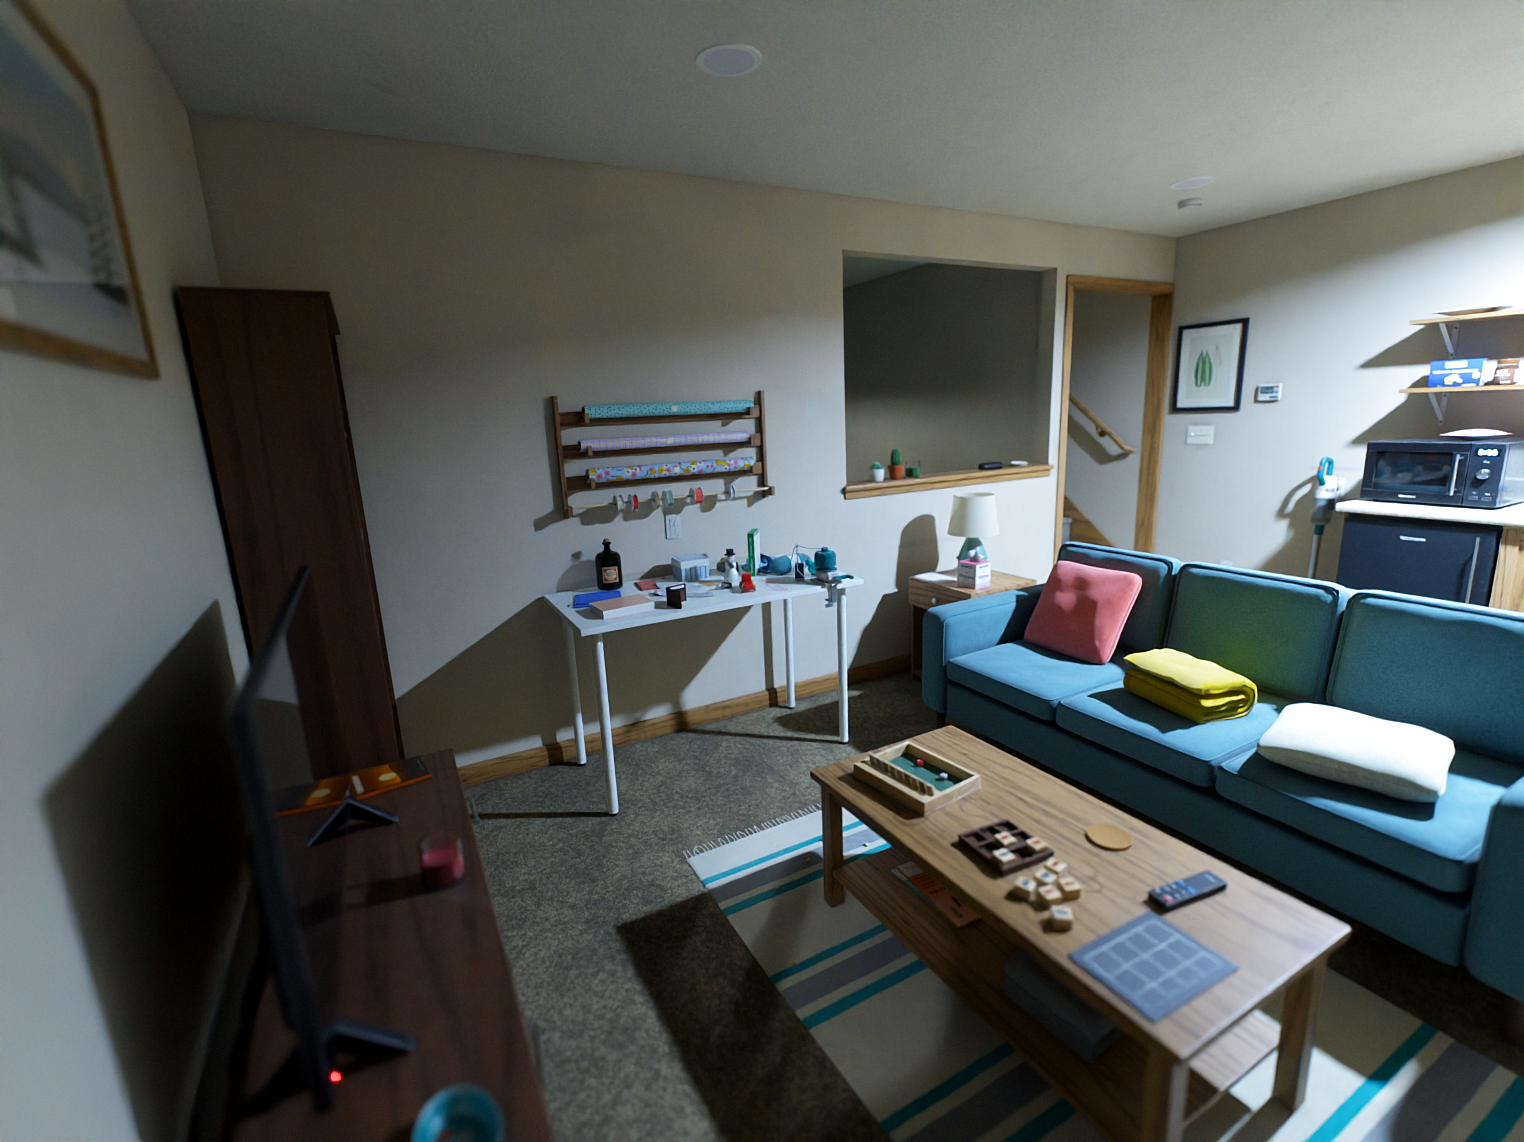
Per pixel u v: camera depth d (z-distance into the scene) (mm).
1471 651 1984
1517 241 3208
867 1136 1452
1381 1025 1647
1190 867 1569
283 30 1759
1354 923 1971
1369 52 2122
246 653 1793
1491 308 3172
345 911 1371
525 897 2227
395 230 2482
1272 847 1946
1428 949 1668
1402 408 3646
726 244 3074
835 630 3720
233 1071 1037
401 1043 1048
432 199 2520
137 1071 847
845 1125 1476
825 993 1805
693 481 3188
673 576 3153
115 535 1048
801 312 3306
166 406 1427
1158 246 4438
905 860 2113
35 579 792
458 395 2667
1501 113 2652
